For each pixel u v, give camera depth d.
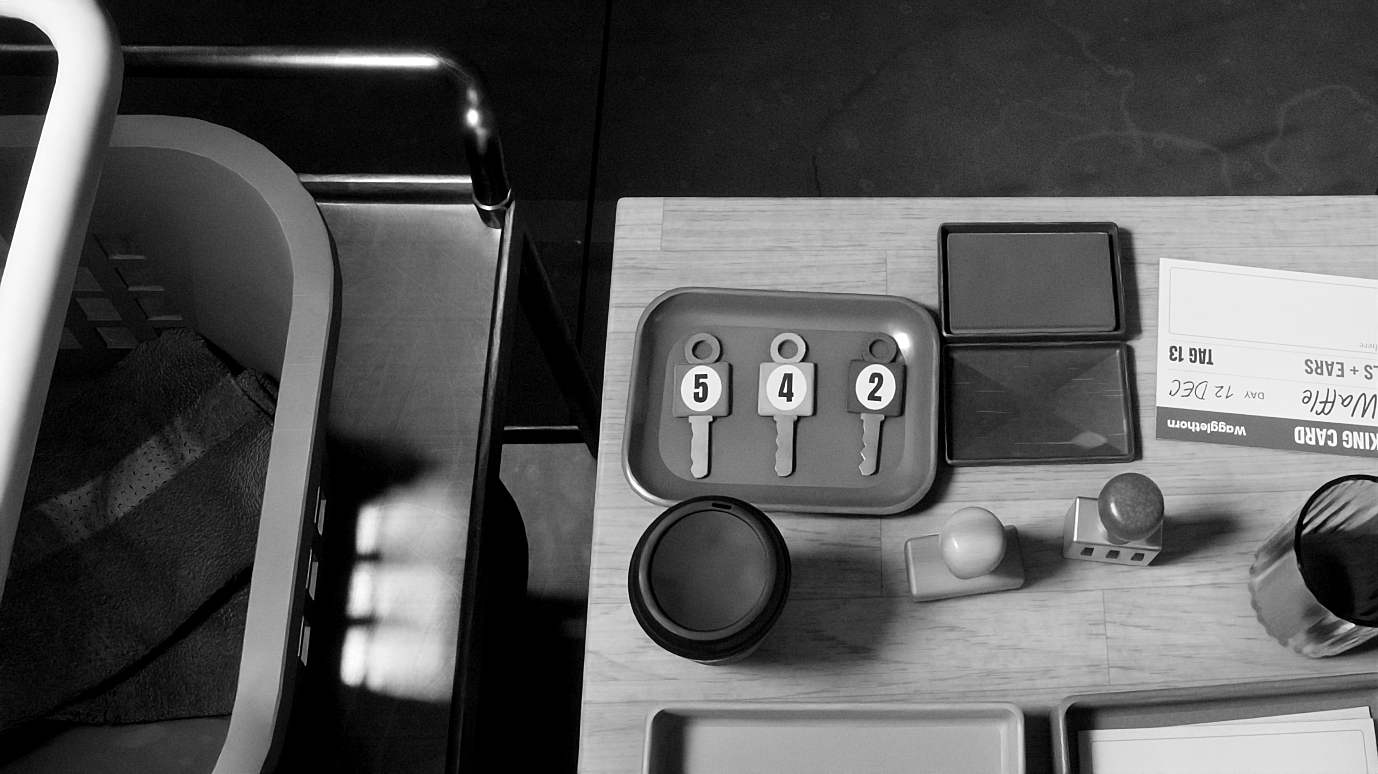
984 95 1.867
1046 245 0.813
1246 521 0.764
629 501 0.732
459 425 0.904
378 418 0.899
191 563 0.818
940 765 0.684
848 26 1.893
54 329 0.351
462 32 1.822
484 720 1.107
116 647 0.790
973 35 1.908
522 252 1.011
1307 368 0.808
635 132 1.785
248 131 1.723
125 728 0.791
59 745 0.781
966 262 0.802
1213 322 0.815
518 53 1.818
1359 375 0.809
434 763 0.808
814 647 0.709
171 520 0.831
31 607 0.785
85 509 0.822
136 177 0.741
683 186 1.758
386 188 0.962
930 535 0.728
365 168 1.719
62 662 0.776
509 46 1.821
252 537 0.826
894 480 0.749
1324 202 0.862
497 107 1.779
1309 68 1.944
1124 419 0.780
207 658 0.806
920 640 0.716
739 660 0.681
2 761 0.773
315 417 0.671
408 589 0.852
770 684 0.698
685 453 0.744
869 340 0.781
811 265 0.806
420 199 0.971
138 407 0.852
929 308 0.802
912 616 0.721
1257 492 0.773
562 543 1.399
